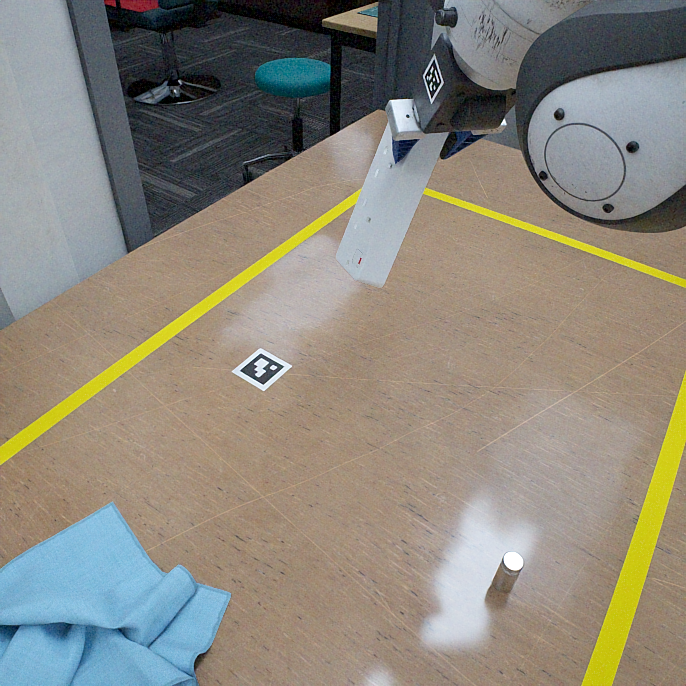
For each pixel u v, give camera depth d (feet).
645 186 0.728
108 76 2.717
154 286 2.875
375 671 1.622
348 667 1.629
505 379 2.467
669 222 0.776
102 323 2.667
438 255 3.123
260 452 2.167
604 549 1.906
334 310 2.771
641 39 0.641
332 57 7.264
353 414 2.310
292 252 3.111
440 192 3.625
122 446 2.169
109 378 2.418
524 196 3.619
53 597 1.560
